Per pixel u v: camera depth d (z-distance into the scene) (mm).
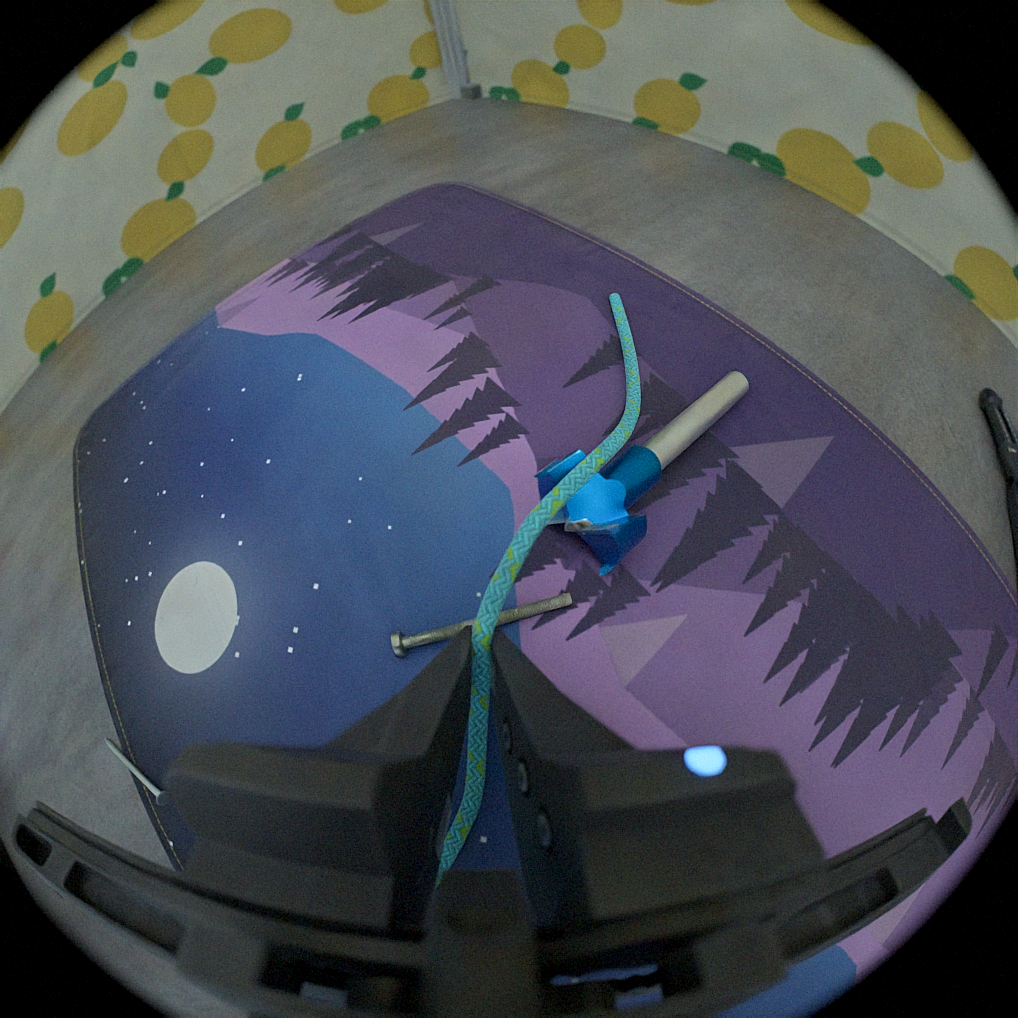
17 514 200
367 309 210
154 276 302
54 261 250
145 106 213
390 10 276
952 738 85
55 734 130
